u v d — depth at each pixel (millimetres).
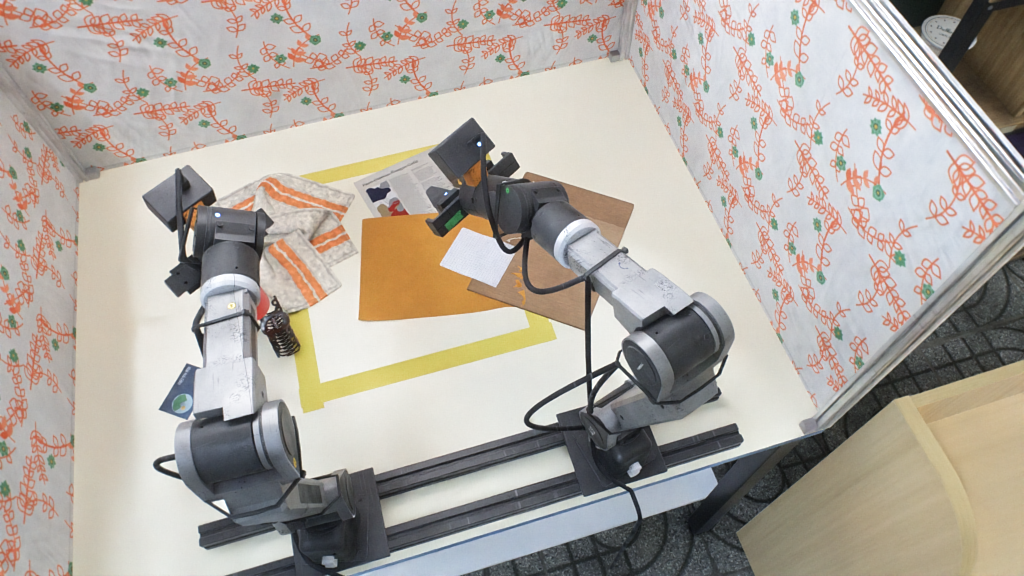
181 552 1035
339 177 1382
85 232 1326
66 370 1155
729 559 1766
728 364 1171
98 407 1150
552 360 1180
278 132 1443
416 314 1227
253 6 1203
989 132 670
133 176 1392
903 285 853
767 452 1228
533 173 1374
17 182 1152
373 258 1285
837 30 852
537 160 1395
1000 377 1040
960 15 1490
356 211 1340
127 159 1395
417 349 1194
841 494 1237
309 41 1292
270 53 1289
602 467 1015
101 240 1316
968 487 1108
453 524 1020
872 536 1174
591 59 1529
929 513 1010
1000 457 1130
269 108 1392
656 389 691
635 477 1044
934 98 710
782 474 1871
